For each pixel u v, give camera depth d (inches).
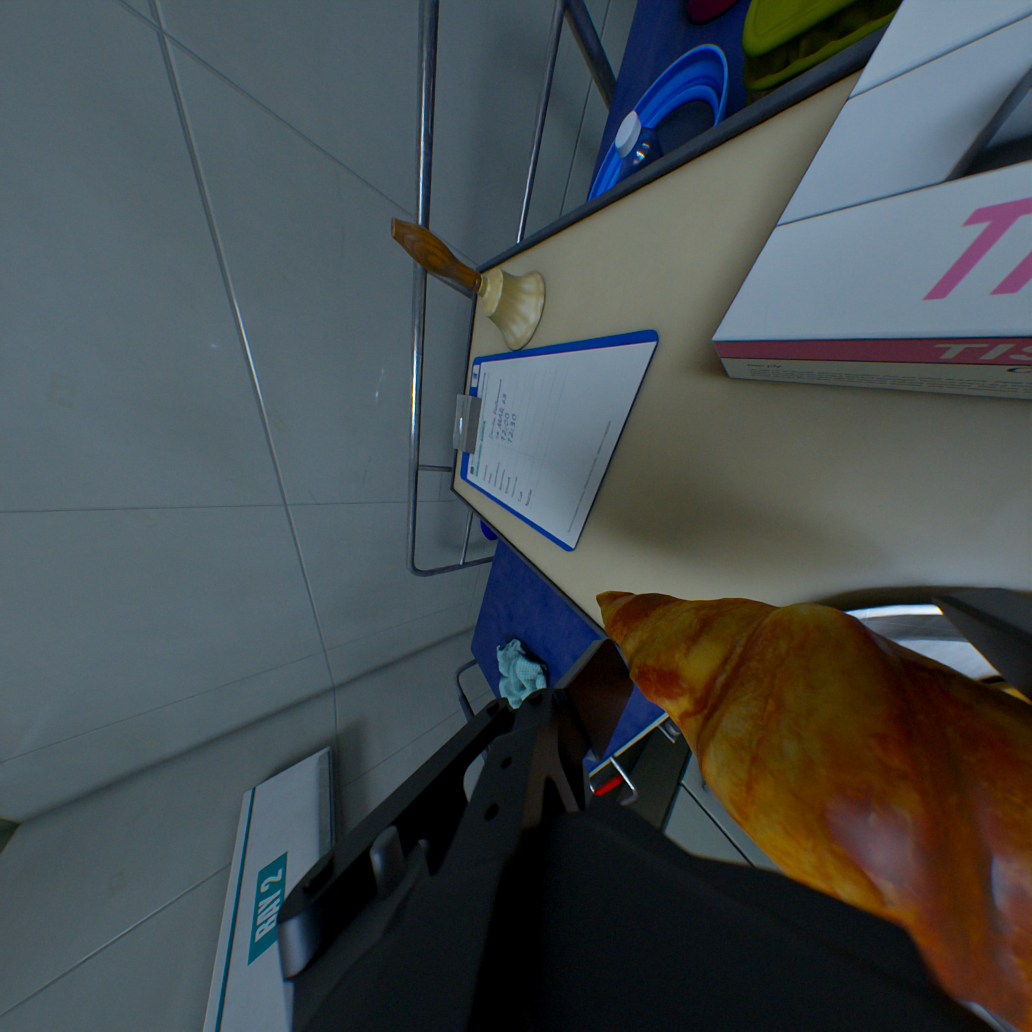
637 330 7.60
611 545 9.21
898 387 4.18
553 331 10.28
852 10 4.99
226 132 11.22
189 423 15.02
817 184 3.44
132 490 15.08
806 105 4.69
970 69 2.60
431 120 11.15
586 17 12.25
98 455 13.72
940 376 3.57
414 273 13.62
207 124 10.90
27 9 8.31
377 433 21.46
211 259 12.63
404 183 15.05
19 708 17.22
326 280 15.25
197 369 14.16
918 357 3.32
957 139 2.69
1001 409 3.64
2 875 19.00
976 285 2.69
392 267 16.64
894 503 4.42
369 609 31.72
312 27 11.13
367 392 19.48
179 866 21.05
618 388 8.14
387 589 31.74
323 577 25.59
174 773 25.31
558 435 10.50
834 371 4.29
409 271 17.24
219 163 11.49
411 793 2.17
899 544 4.43
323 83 11.95
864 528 4.71
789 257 3.70
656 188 6.79
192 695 23.98
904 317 3.04
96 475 14.03
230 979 17.12
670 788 21.18
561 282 9.67
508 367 12.74
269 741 29.09
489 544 39.64
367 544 26.60
